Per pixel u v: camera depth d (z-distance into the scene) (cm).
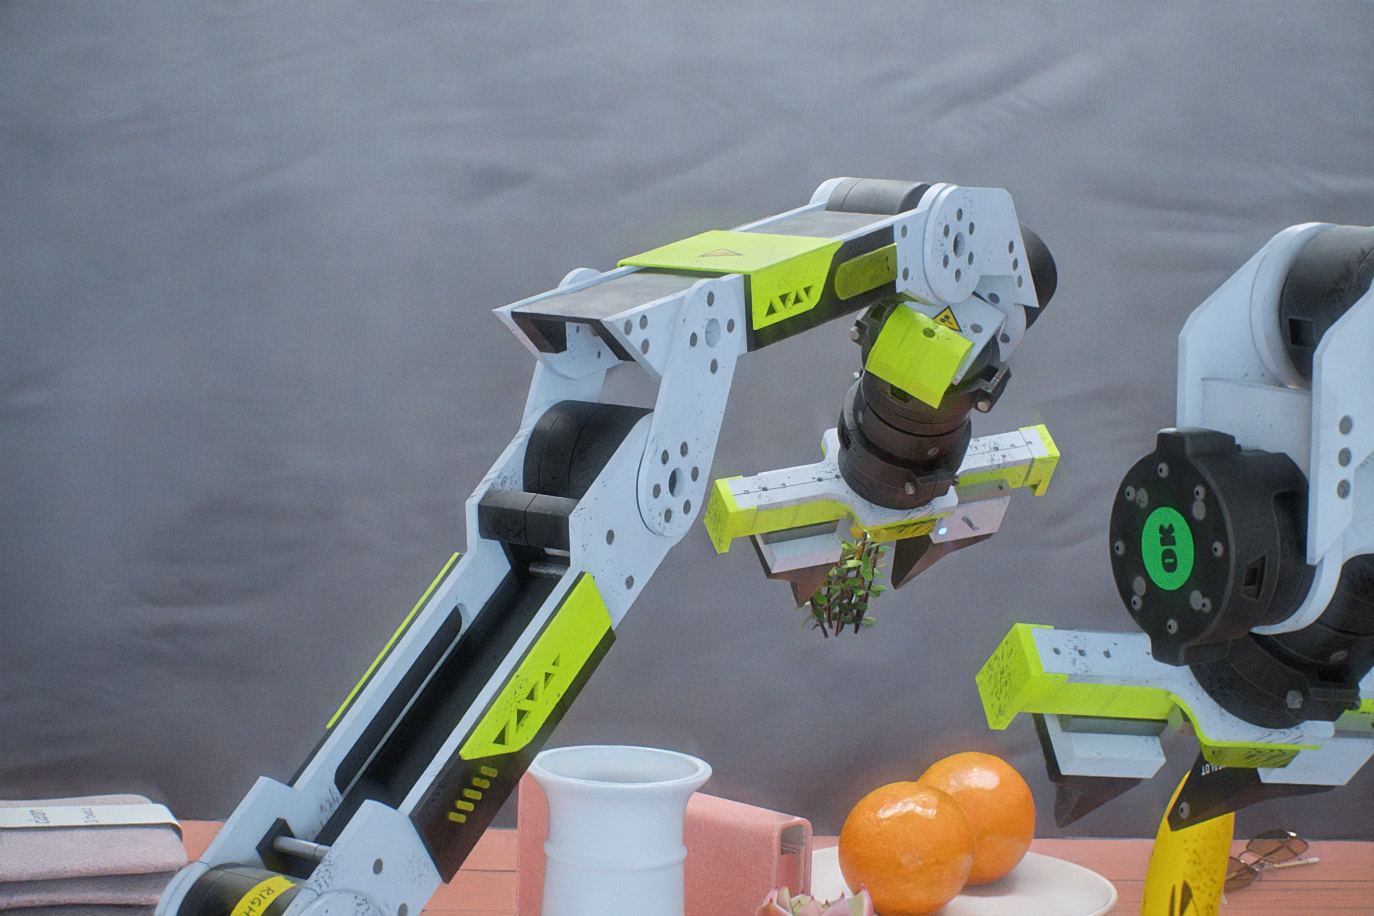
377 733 119.4
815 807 199.3
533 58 192.2
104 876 167.2
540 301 124.8
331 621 195.4
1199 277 197.5
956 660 199.6
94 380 192.3
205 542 194.4
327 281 192.7
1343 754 107.7
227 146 191.4
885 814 173.8
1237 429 98.0
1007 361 197.5
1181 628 95.1
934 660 199.3
